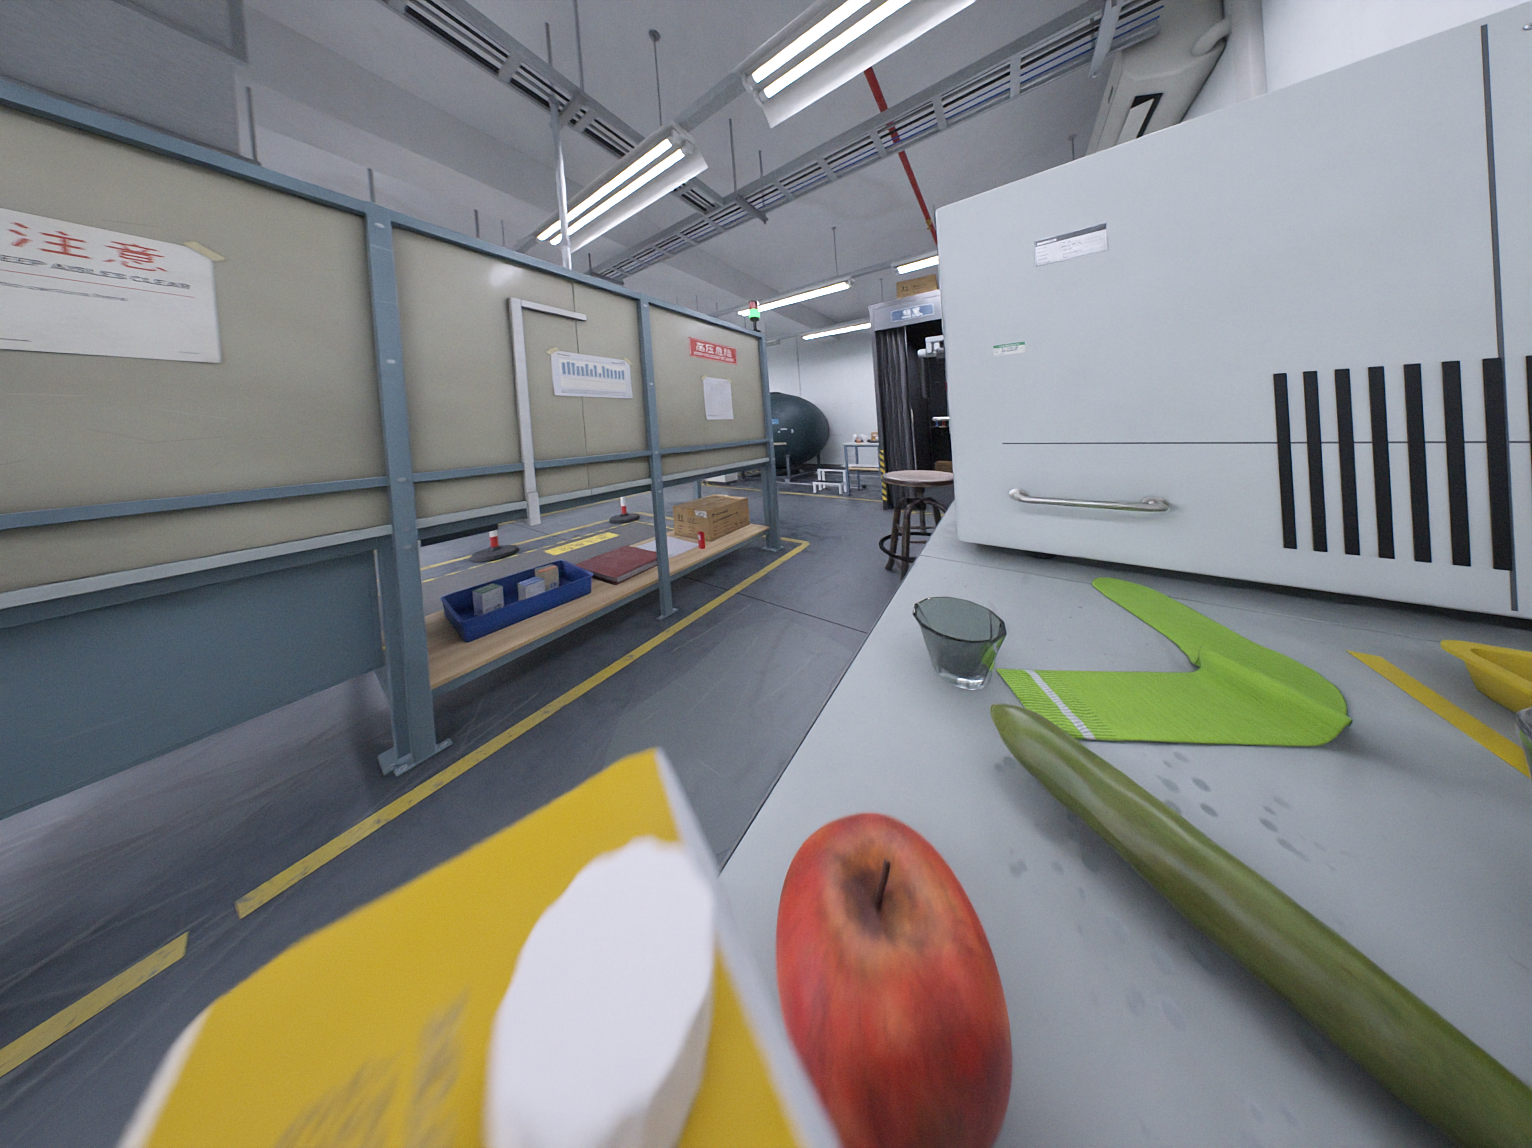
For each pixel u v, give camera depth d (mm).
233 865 662
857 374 5529
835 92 1693
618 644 1297
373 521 834
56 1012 496
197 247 668
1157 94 1203
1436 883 147
